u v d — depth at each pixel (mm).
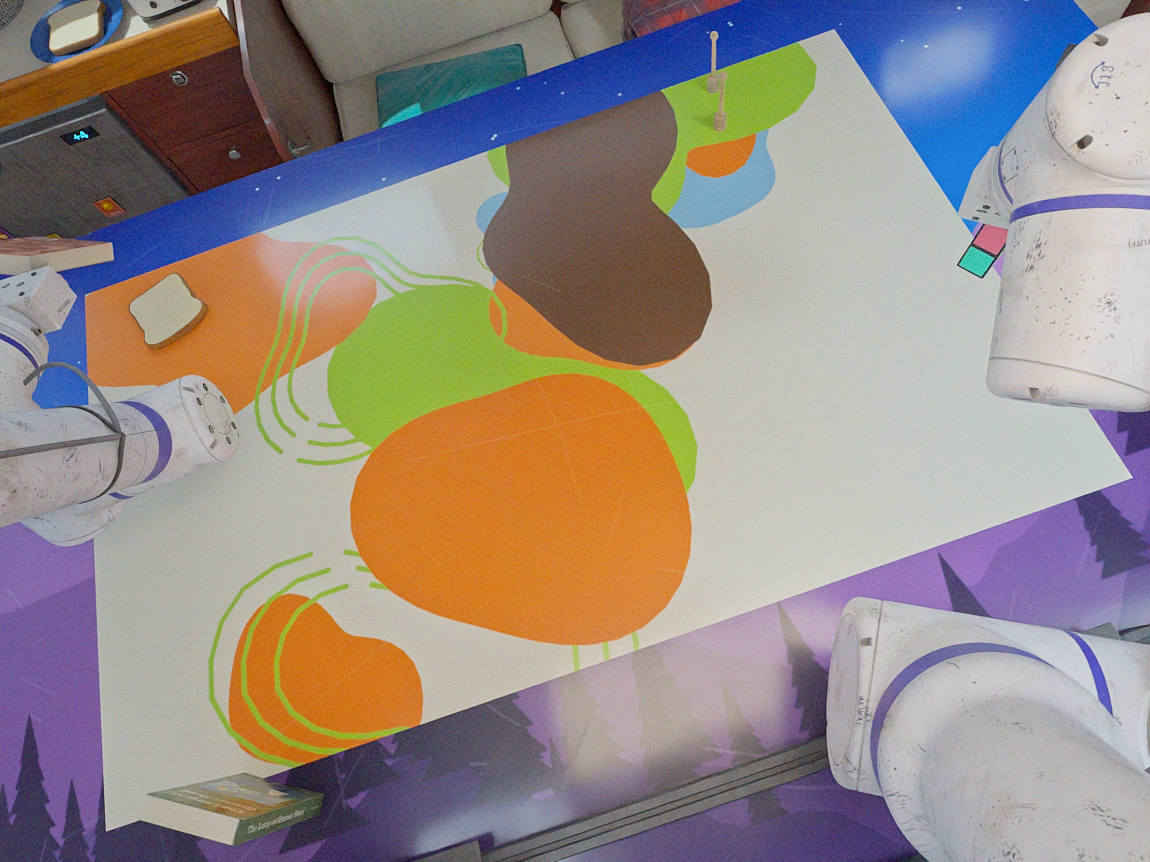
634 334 1048
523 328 1077
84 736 945
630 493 961
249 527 1020
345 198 1222
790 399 978
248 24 1394
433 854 837
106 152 1537
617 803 830
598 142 1188
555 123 1219
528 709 881
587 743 858
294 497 1028
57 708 964
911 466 922
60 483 569
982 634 544
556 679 889
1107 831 307
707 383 1004
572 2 1862
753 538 917
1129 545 854
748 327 1026
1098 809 323
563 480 981
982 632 551
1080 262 441
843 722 603
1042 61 1127
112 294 1214
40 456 547
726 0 1674
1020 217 479
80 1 1443
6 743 956
